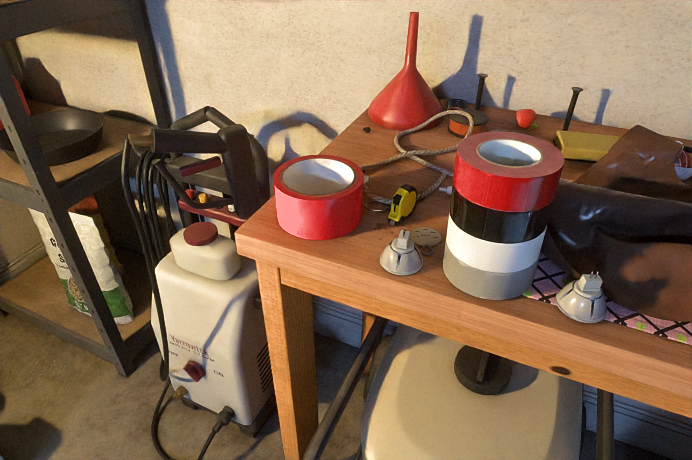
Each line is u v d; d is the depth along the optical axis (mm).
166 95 1260
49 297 1533
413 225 582
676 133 796
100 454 1204
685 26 709
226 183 954
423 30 883
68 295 1451
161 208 1554
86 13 986
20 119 913
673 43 728
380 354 1232
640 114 804
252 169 805
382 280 507
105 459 1193
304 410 880
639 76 773
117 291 1372
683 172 659
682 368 408
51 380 1386
